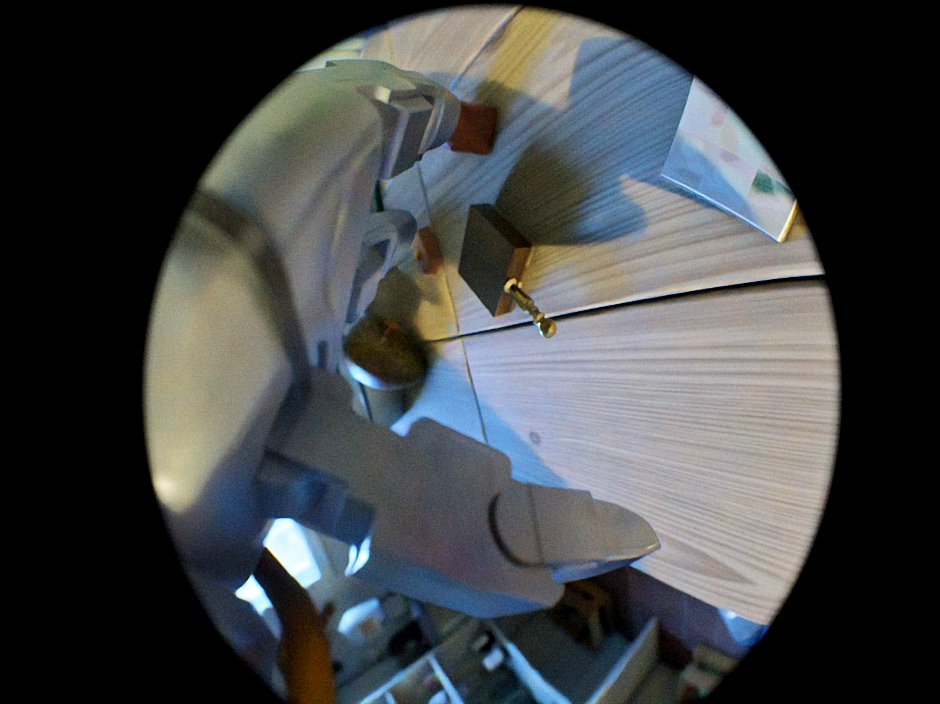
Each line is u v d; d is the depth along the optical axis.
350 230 0.055
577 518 0.064
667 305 0.124
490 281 0.184
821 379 0.084
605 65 0.107
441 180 0.222
